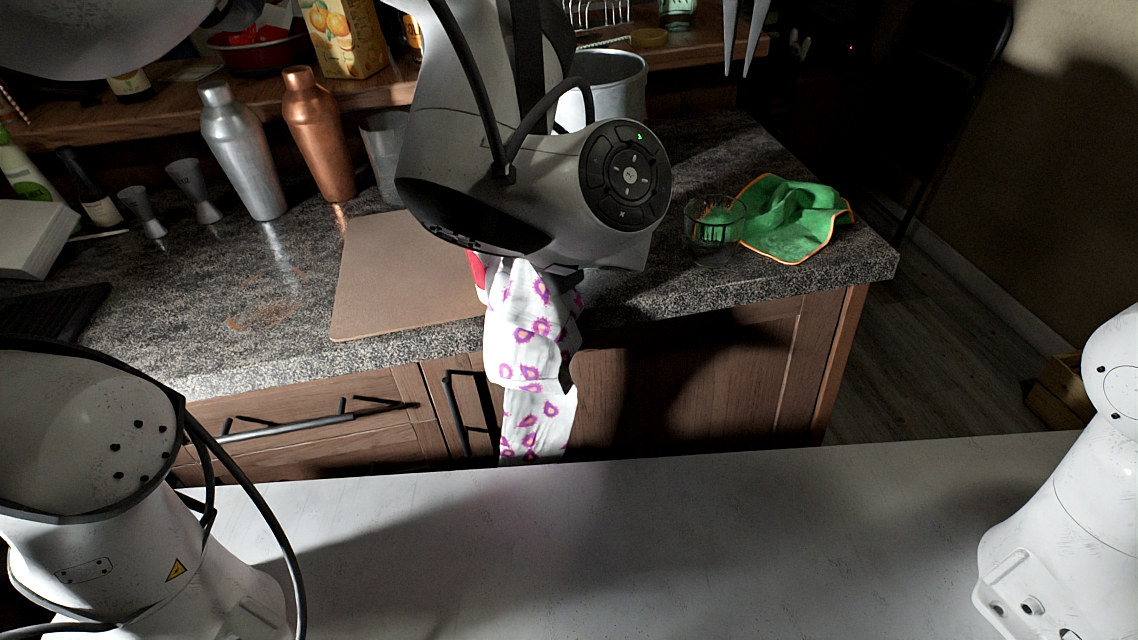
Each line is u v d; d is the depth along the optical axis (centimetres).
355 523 72.2
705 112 128.7
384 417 91.8
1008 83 190.0
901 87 222.2
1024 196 191.4
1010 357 193.9
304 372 78.4
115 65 25.7
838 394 186.7
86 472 36.3
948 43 206.9
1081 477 50.4
